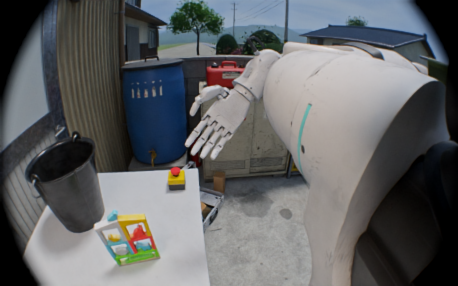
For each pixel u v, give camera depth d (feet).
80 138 2.162
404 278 0.179
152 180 2.926
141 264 1.718
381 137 0.200
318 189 0.335
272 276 4.086
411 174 0.240
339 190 0.265
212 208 5.865
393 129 0.198
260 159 6.988
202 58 6.630
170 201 2.572
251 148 6.703
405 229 0.207
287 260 4.461
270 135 6.578
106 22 4.587
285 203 6.272
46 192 1.427
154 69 4.879
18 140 1.815
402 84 0.200
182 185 2.739
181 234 2.122
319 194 0.333
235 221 5.624
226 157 6.651
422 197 0.204
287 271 4.181
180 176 2.753
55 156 2.025
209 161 6.631
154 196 2.631
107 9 4.387
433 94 0.189
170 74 5.190
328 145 0.290
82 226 1.865
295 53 0.543
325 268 0.322
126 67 4.825
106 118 5.412
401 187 0.242
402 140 0.212
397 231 0.220
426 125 0.214
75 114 3.701
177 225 2.232
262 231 5.311
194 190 2.788
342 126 0.265
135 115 5.333
